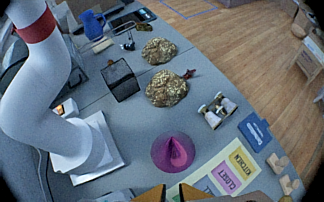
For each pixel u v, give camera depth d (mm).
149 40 535
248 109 409
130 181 353
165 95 426
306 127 999
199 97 444
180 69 496
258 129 361
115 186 348
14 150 338
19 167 320
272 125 1084
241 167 335
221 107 384
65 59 191
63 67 193
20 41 334
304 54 1176
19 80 153
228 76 1352
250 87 1276
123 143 403
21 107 152
